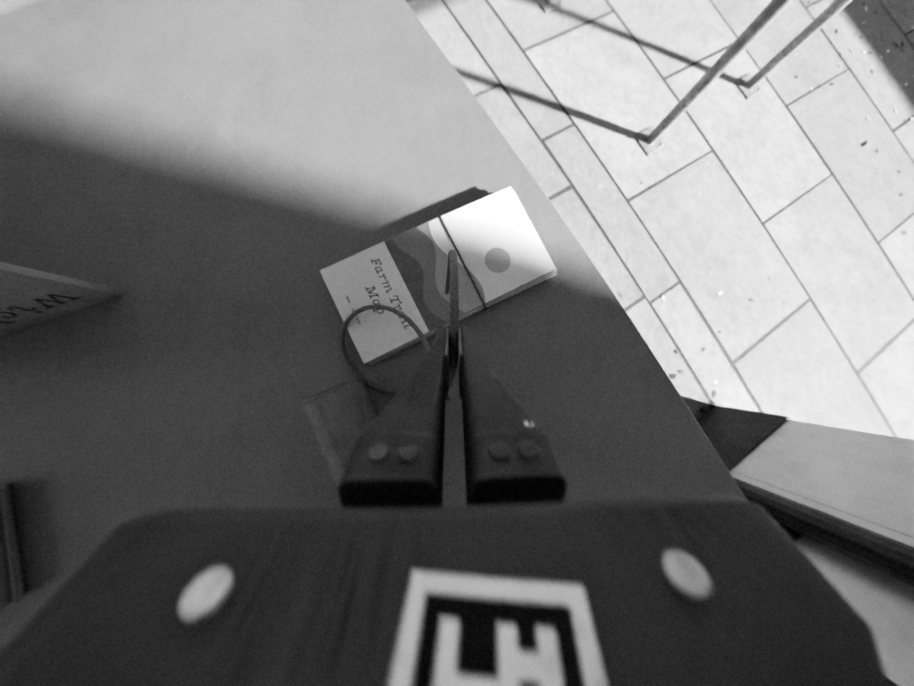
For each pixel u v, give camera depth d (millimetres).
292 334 271
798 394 1264
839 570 550
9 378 242
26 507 234
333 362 272
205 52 289
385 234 289
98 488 241
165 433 251
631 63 1351
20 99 266
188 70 286
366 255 266
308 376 268
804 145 1411
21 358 245
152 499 245
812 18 1515
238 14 297
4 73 267
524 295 296
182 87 283
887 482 627
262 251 275
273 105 291
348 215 287
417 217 294
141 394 252
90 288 232
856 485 658
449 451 274
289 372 267
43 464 238
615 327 303
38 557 231
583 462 286
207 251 270
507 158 310
